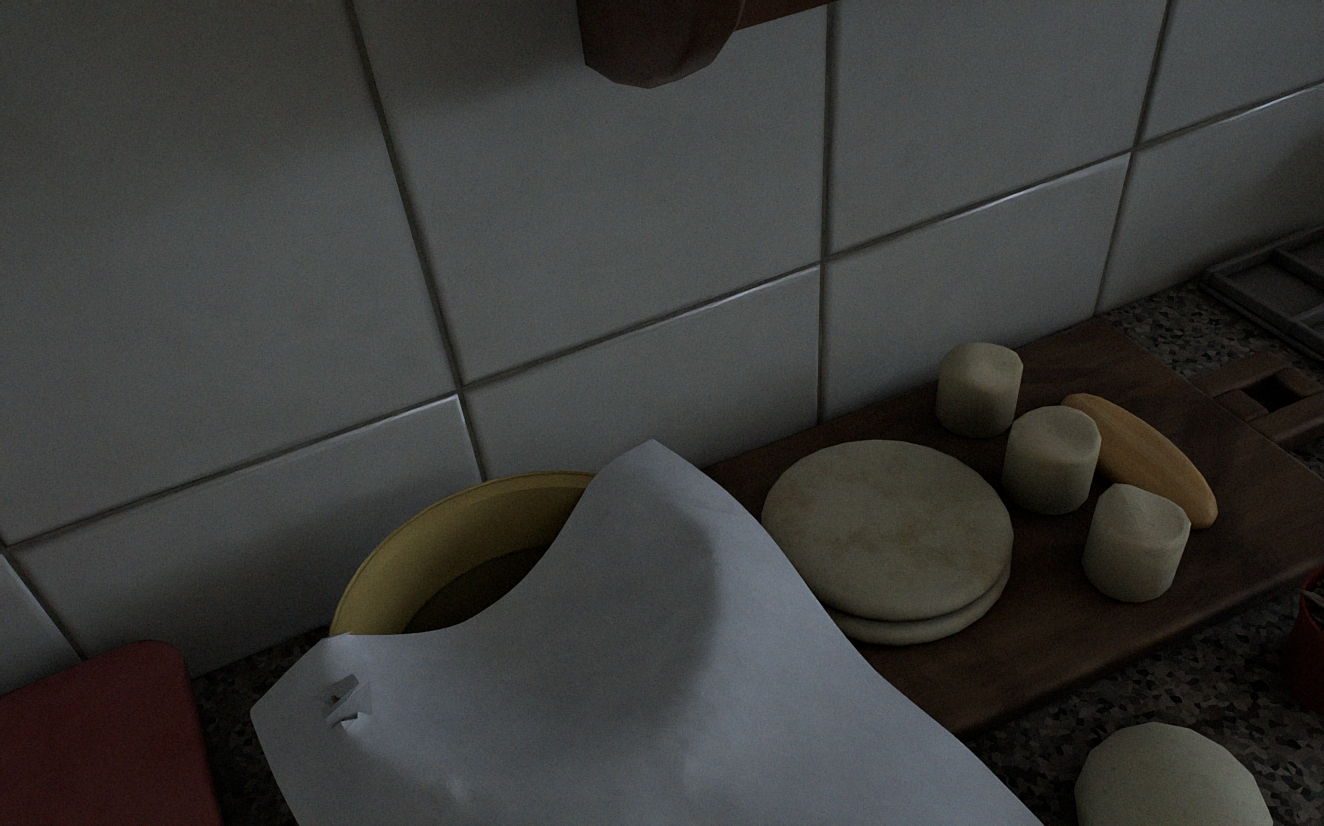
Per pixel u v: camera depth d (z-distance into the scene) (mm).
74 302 420
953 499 546
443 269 480
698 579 468
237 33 388
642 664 448
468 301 495
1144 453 571
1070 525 554
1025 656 500
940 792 420
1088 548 520
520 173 468
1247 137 665
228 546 520
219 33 386
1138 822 423
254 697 544
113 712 467
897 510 543
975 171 584
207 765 447
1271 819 430
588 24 420
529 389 541
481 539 533
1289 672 493
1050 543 547
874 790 410
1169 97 615
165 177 407
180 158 405
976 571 510
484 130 449
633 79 397
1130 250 683
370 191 444
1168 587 517
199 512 502
